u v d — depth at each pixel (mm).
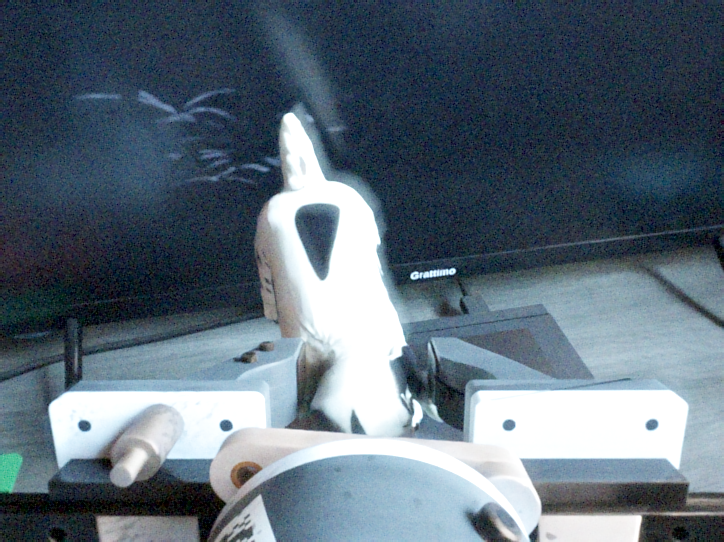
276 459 85
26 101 264
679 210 421
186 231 335
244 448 85
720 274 505
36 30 244
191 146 298
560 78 319
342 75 289
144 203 316
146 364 405
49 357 400
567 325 448
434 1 274
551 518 96
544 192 378
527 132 340
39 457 344
